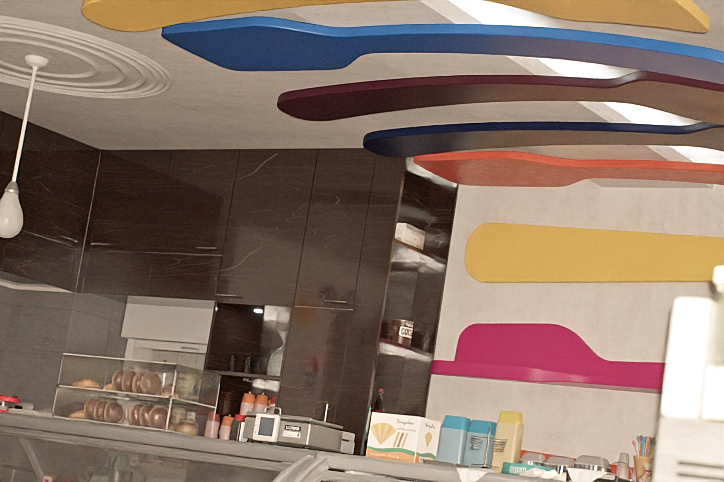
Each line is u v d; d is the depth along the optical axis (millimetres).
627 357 8997
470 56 7196
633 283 9075
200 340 10538
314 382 9377
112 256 10473
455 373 9135
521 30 6513
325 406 9298
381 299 9247
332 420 9250
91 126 10136
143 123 9836
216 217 10060
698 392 3175
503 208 9649
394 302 9670
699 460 3138
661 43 6138
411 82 7629
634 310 9036
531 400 9266
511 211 9614
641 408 8885
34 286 10789
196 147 10277
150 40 8018
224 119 9420
